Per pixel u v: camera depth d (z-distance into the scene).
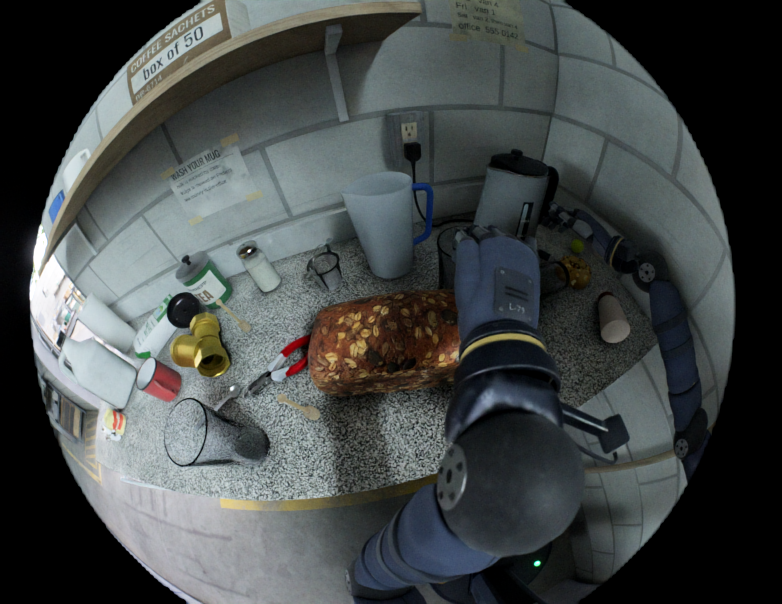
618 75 0.137
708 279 0.128
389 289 0.474
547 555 0.406
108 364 0.319
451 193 0.565
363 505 0.860
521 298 0.139
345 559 0.686
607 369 0.289
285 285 0.531
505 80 0.344
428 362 0.254
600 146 0.320
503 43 0.262
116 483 0.731
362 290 0.483
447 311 0.278
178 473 0.265
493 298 0.141
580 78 0.250
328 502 0.878
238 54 0.143
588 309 0.369
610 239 0.275
